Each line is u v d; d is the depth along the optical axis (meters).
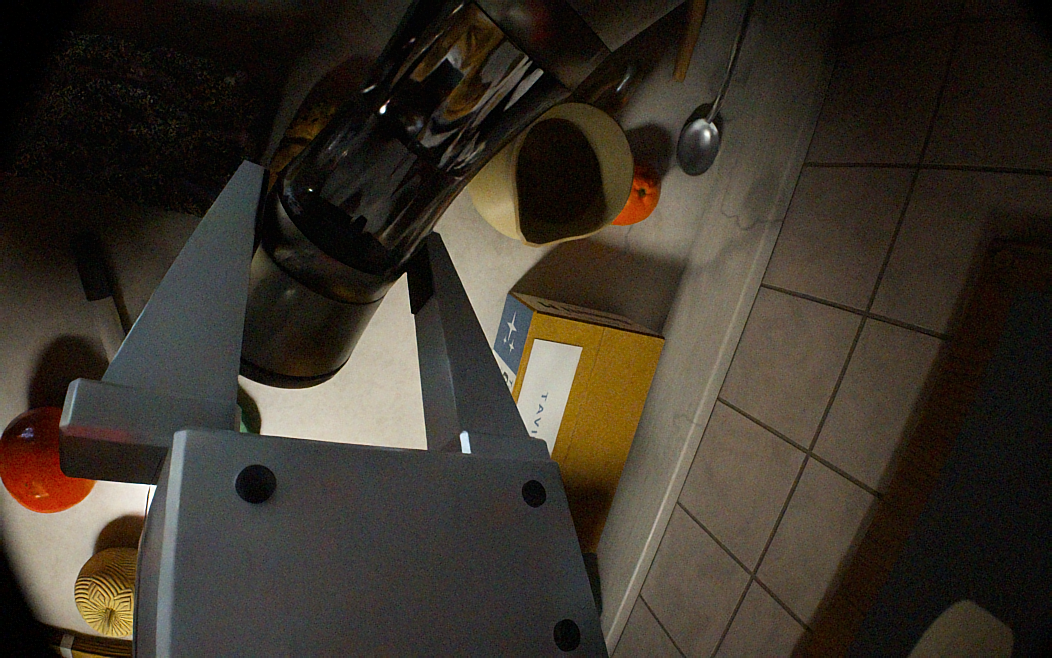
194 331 0.107
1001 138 0.263
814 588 0.320
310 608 0.073
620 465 0.441
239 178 0.141
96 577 0.333
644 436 0.498
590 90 0.362
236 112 0.289
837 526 0.317
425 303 0.174
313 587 0.075
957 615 0.228
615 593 0.487
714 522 0.413
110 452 0.086
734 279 0.429
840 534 0.313
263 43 0.323
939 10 0.305
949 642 0.228
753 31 0.450
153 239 0.333
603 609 0.499
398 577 0.084
